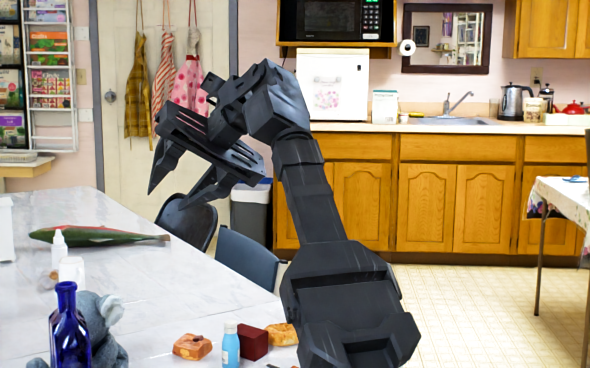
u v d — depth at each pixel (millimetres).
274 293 2014
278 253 4491
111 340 1292
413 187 4284
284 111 712
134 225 2477
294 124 712
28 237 2310
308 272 598
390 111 4249
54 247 1885
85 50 4833
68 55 4746
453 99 4770
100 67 4841
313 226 640
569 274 4281
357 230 4352
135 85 4836
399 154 4264
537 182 3500
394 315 573
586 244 2804
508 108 4487
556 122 4273
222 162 831
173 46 4795
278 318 1640
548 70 4703
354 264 612
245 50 4779
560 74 4704
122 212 2669
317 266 603
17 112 4910
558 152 4193
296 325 578
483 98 4758
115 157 4954
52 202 2828
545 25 4349
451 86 4754
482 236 4319
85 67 4855
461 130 4174
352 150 4253
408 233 4339
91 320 1247
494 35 4678
